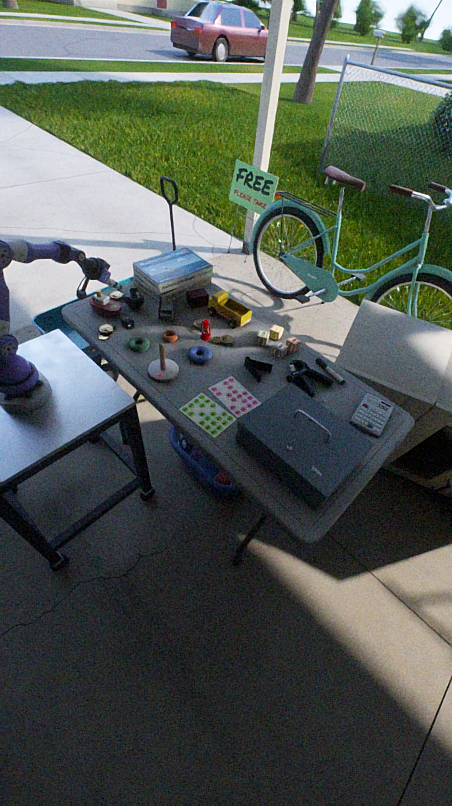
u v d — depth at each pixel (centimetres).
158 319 131.8
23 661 120.2
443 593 150.0
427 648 136.0
